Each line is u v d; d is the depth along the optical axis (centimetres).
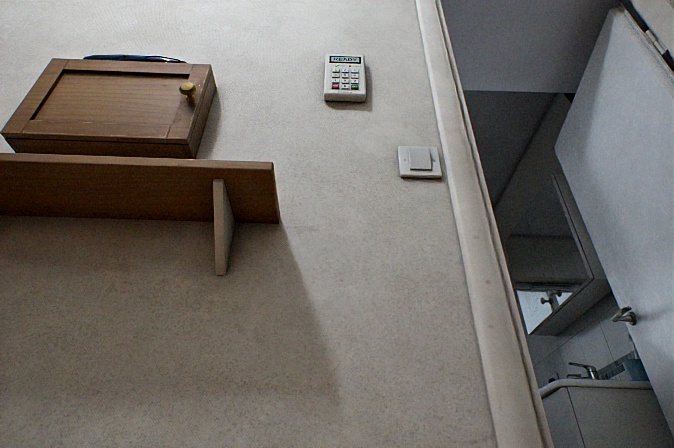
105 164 67.3
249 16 122.4
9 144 85.1
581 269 187.2
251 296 70.6
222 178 69.2
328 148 91.6
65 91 91.8
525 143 273.4
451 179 85.5
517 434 58.0
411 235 78.6
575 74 190.8
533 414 59.7
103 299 69.7
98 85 93.3
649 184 136.7
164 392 61.5
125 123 86.4
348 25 120.8
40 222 78.5
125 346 65.3
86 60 97.2
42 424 58.7
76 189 72.3
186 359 64.3
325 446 57.8
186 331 66.9
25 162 67.2
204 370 63.4
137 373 62.9
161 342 65.7
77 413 59.6
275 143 92.1
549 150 248.0
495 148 277.5
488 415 60.6
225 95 101.3
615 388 154.4
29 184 71.5
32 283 71.2
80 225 78.3
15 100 98.3
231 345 65.7
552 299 210.3
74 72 95.8
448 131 93.5
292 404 60.9
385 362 64.7
